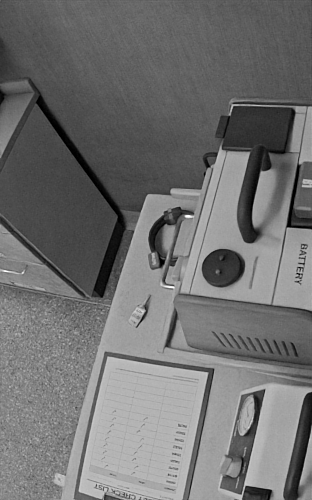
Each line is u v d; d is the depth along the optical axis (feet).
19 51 4.634
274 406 2.101
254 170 1.975
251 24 3.889
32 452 6.121
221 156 2.269
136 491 2.705
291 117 2.281
